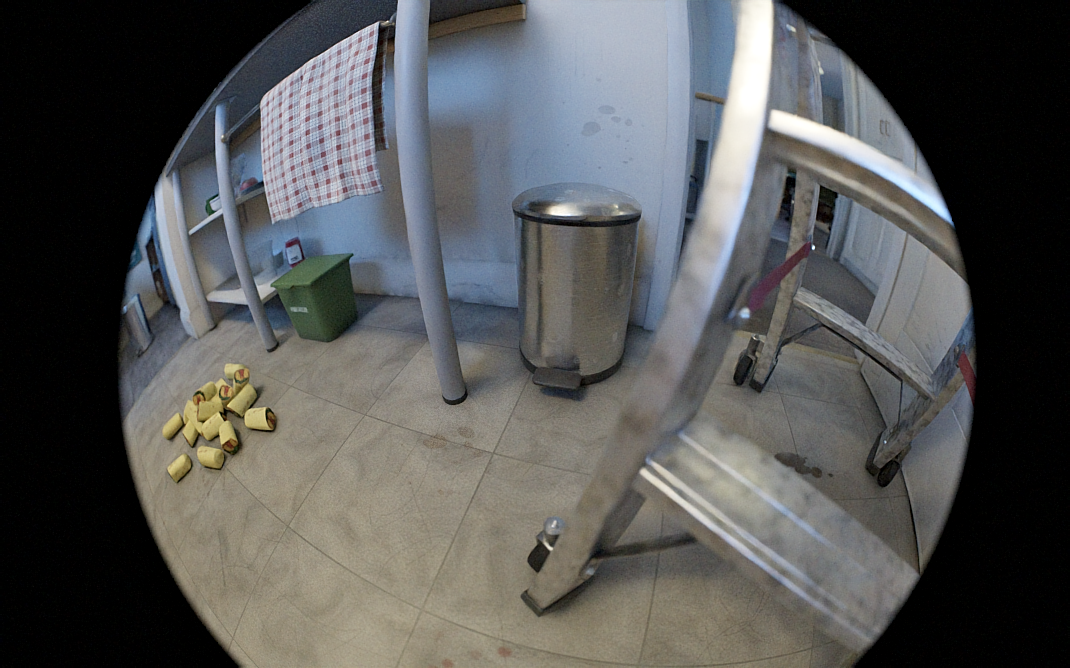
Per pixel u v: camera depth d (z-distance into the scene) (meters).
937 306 0.346
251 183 0.807
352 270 1.061
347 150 0.407
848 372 0.745
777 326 0.529
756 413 0.645
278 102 0.331
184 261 0.756
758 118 0.126
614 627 0.346
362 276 1.066
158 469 0.391
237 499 0.431
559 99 0.598
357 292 1.120
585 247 0.538
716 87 1.768
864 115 0.867
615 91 0.555
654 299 0.838
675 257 0.767
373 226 0.928
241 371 0.627
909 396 0.459
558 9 0.431
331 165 0.429
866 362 0.704
